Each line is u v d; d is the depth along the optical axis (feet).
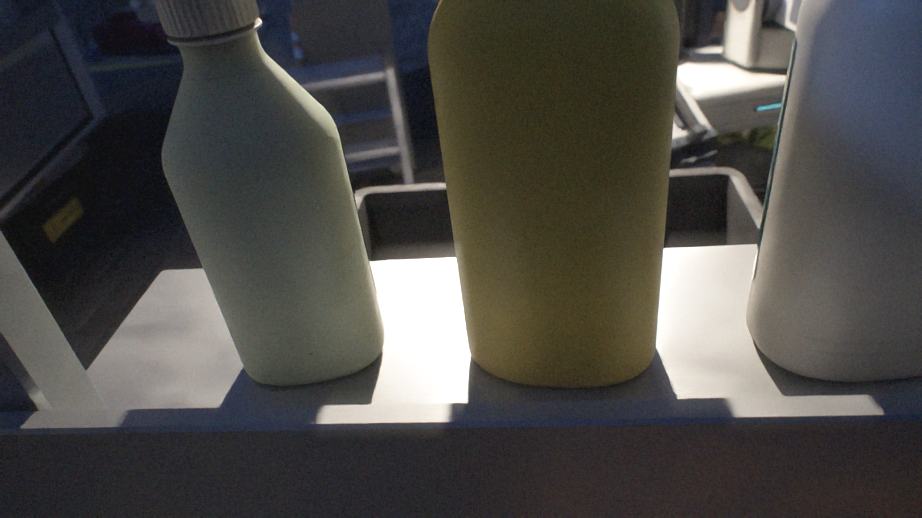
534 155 0.806
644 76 0.749
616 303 0.930
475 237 0.914
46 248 7.307
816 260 0.891
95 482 0.918
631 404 0.797
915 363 0.960
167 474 0.896
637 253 0.890
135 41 15.888
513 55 0.742
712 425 0.770
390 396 1.069
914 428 0.751
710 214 2.734
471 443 0.817
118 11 22.159
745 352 1.071
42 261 7.239
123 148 12.219
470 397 1.050
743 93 3.738
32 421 0.875
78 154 7.888
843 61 0.752
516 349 1.004
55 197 7.479
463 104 0.800
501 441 0.811
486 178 0.846
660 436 0.787
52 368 0.922
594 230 0.858
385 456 0.843
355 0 8.540
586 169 0.807
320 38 8.711
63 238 7.574
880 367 0.963
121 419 0.862
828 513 0.850
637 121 0.778
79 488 0.929
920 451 0.772
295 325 1.026
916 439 0.761
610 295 0.920
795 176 0.870
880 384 0.989
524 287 0.929
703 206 2.719
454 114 0.818
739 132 8.231
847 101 0.768
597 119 0.770
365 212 2.789
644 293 0.939
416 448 0.829
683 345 1.098
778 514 0.858
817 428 0.761
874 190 0.806
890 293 0.885
